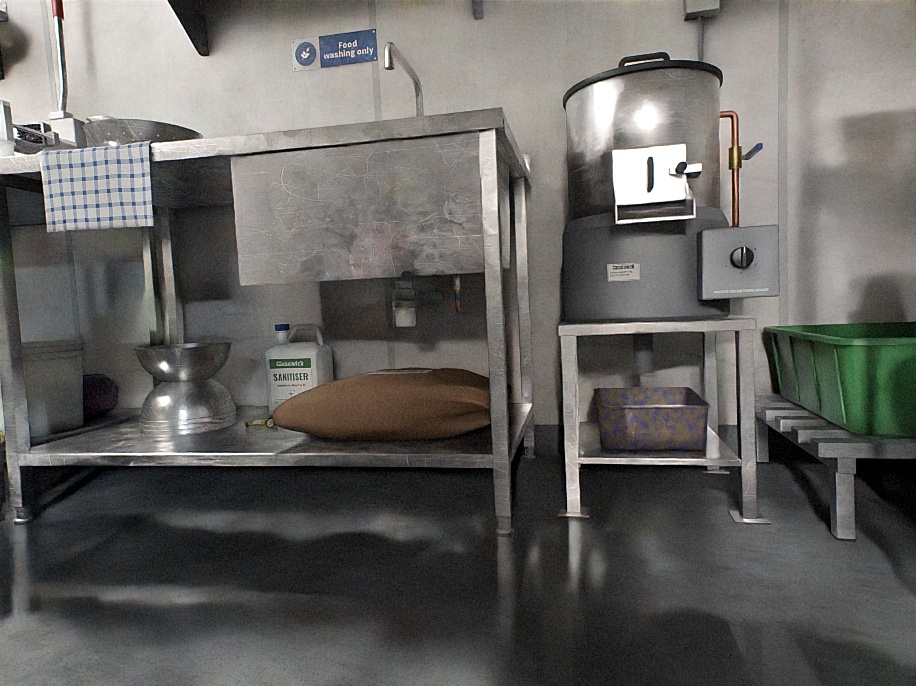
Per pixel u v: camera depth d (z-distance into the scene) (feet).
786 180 5.756
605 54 6.010
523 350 6.116
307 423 4.788
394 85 6.461
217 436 5.272
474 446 4.456
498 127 4.004
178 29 6.920
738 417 4.374
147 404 5.513
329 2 6.544
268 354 6.137
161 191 5.991
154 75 7.020
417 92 5.969
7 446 5.015
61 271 7.451
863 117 5.603
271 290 6.913
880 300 5.672
